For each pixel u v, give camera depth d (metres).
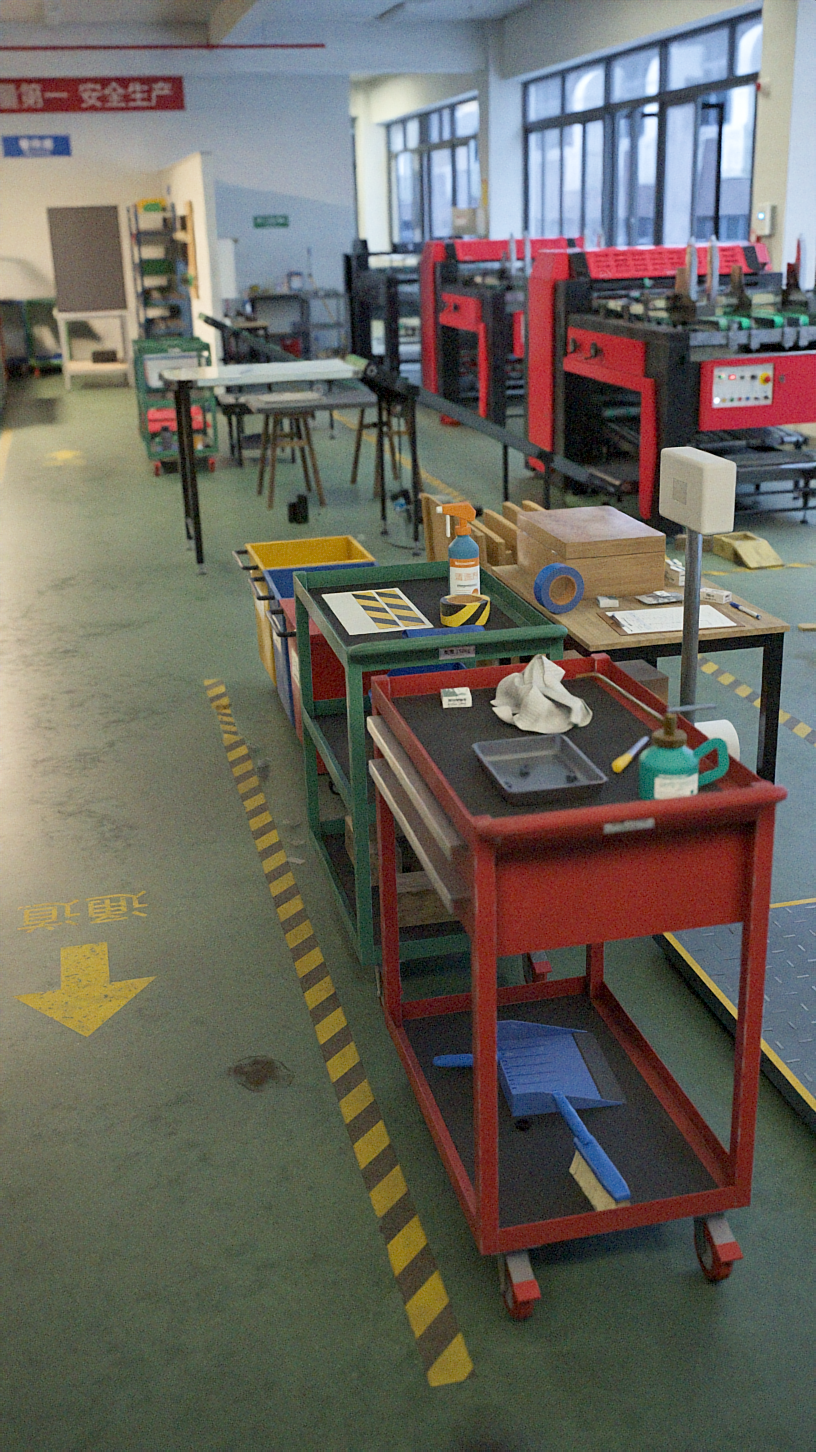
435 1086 2.659
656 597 3.983
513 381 13.487
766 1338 2.220
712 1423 2.069
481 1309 2.298
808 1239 2.429
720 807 1.975
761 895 2.123
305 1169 2.649
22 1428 2.099
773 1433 2.049
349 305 16.383
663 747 2.120
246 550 5.200
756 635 3.743
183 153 16.915
